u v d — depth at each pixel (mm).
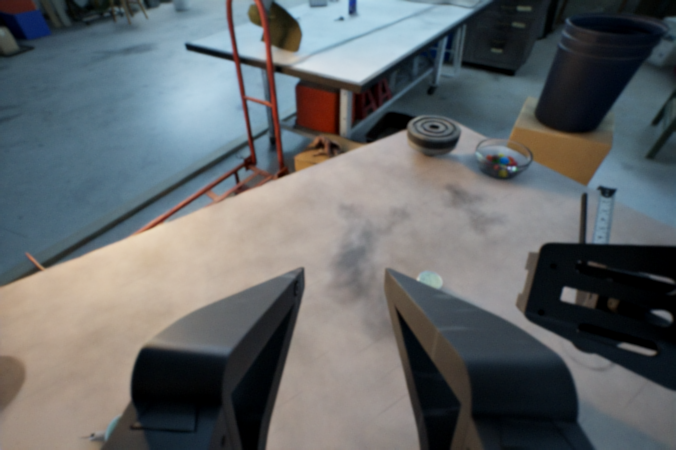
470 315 90
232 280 606
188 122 2777
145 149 2499
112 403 463
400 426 434
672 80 3070
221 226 705
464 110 2793
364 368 488
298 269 139
